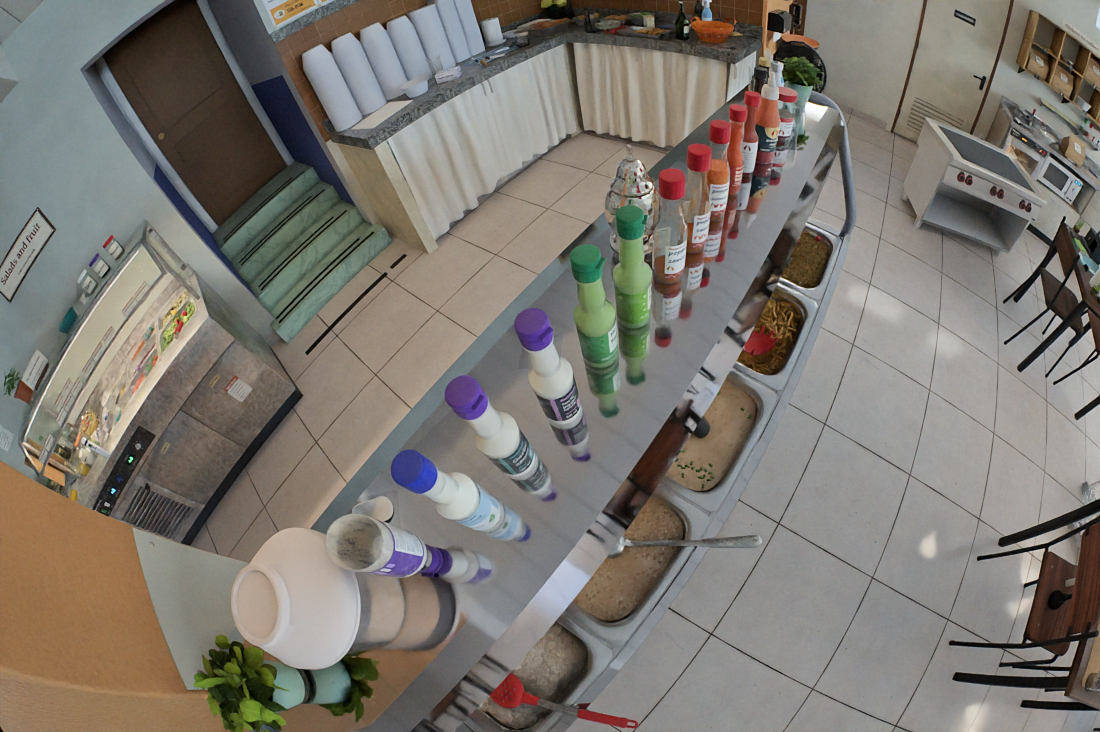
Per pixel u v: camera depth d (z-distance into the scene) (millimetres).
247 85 2068
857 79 2726
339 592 269
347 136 1883
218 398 1573
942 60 1908
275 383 1856
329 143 2079
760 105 601
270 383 1827
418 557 323
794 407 1663
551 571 386
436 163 2256
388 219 2579
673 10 2228
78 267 1016
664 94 2418
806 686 1031
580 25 2487
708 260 569
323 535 314
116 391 1299
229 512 1759
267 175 2669
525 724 596
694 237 546
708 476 817
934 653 917
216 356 1492
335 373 2172
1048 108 1251
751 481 1530
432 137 2131
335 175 2402
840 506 1389
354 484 466
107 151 926
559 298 569
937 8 1558
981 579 1003
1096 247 845
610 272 582
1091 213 1236
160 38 1223
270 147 2556
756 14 1896
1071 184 1321
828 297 980
